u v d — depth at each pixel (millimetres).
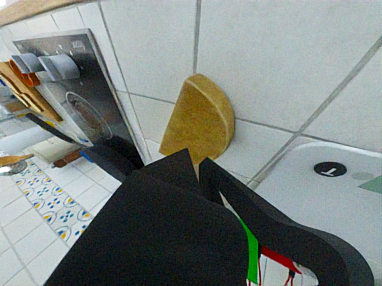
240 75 91
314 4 54
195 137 121
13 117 756
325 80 71
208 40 85
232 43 80
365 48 56
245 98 101
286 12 60
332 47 61
